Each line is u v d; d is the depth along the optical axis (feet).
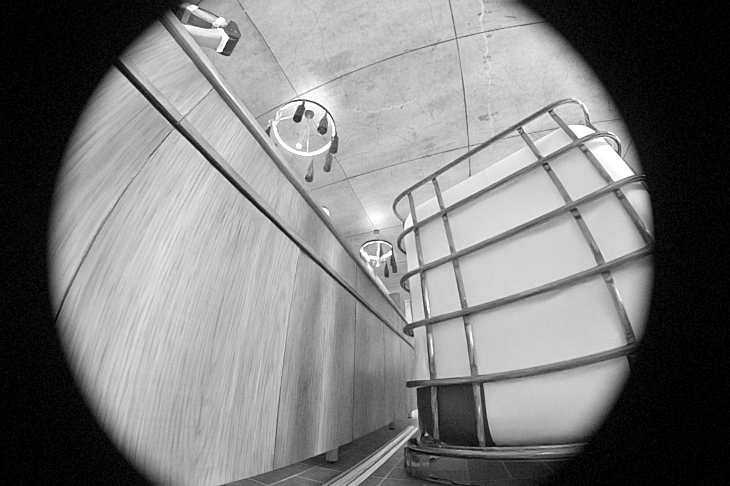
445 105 7.161
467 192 2.986
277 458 1.455
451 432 2.021
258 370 1.552
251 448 1.286
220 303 1.389
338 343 2.777
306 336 2.200
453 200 3.120
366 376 3.389
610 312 1.387
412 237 3.471
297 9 4.826
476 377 1.967
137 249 0.956
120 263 0.867
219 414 1.167
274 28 5.235
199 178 1.376
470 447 1.775
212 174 1.483
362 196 11.216
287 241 2.214
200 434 1.016
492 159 8.852
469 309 2.297
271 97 7.123
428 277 2.977
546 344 1.707
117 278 0.843
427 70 6.216
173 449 0.853
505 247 2.343
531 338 1.826
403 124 7.941
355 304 3.525
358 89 6.918
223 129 1.618
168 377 0.965
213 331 1.294
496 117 7.259
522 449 1.459
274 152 2.138
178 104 1.237
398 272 17.853
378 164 9.568
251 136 1.933
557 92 5.971
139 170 1.028
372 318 4.151
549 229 2.027
